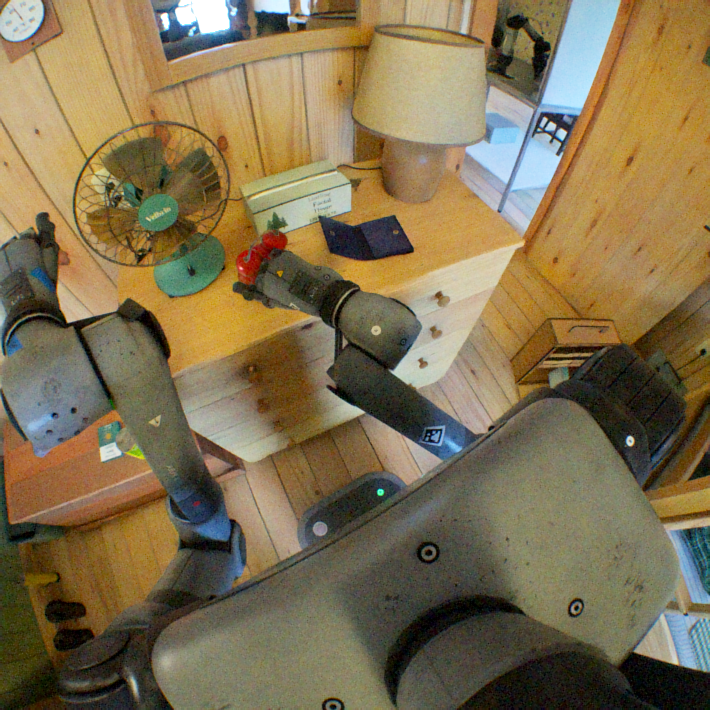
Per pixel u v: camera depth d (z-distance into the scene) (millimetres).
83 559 1066
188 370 558
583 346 1241
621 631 91
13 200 448
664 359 1192
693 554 628
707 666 388
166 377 235
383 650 100
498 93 3537
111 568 1069
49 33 232
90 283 762
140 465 859
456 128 506
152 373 215
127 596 1016
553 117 2279
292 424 1061
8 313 185
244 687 89
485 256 685
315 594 115
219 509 356
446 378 1517
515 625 73
